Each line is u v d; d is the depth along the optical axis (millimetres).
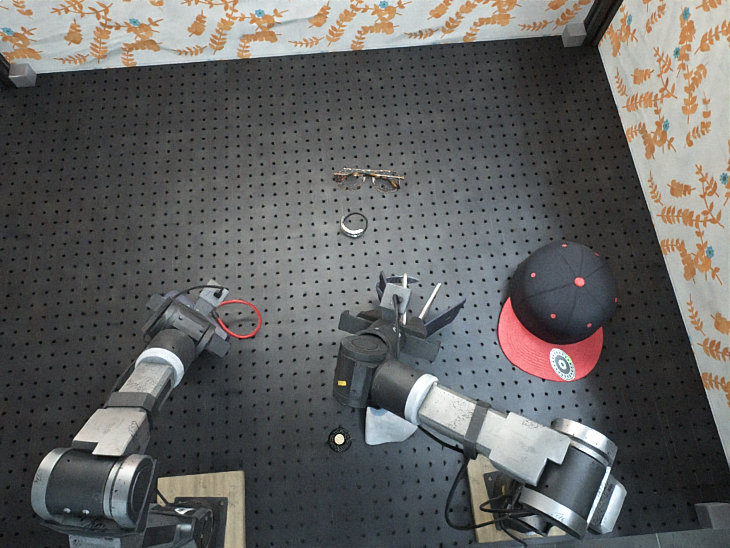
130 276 1030
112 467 497
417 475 901
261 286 1021
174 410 941
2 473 907
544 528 699
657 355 969
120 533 498
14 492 896
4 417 939
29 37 1106
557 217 1068
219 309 1006
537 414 934
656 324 990
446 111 1159
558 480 485
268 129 1146
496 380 956
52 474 488
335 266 1034
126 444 511
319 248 1048
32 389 956
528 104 1164
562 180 1097
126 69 1205
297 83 1188
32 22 1072
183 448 919
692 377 955
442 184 1096
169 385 625
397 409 573
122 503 478
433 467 905
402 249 1046
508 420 521
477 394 947
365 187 1095
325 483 897
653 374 957
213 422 940
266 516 880
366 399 616
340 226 1064
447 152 1123
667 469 901
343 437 827
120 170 1113
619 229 1058
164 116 1160
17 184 1103
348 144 1132
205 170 1112
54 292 1020
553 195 1085
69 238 1059
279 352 976
